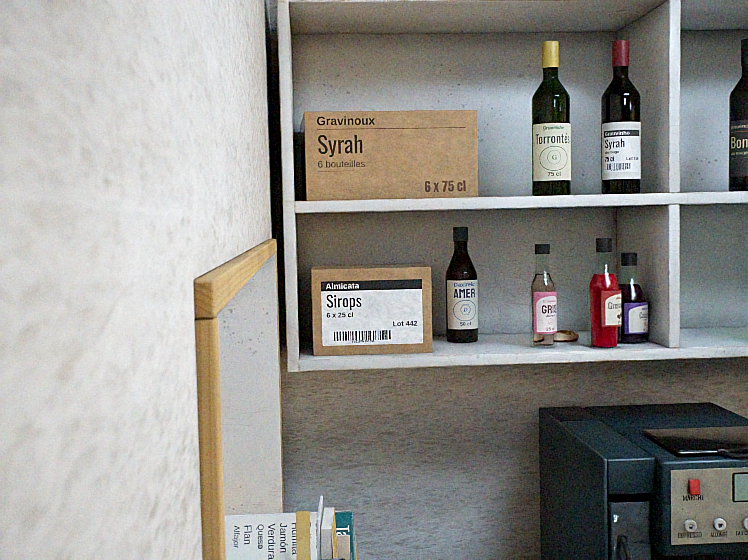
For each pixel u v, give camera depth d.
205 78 0.627
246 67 1.100
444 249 2.059
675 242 1.789
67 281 0.252
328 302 1.789
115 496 0.306
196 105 0.569
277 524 1.390
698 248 2.100
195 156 0.556
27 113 0.220
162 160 0.426
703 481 1.588
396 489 2.097
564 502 1.860
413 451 2.094
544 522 2.026
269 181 1.722
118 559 0.309
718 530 1.591
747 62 1.818
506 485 2.115
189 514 0.488
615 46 1.800
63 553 0.242
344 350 1.796
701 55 2.072
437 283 2.063
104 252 0.299
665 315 1.814
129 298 0.338
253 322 1.657
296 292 1.742
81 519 0.261
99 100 0.298
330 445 2.080
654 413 1.961
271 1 2.008
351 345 1.796
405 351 1.801
